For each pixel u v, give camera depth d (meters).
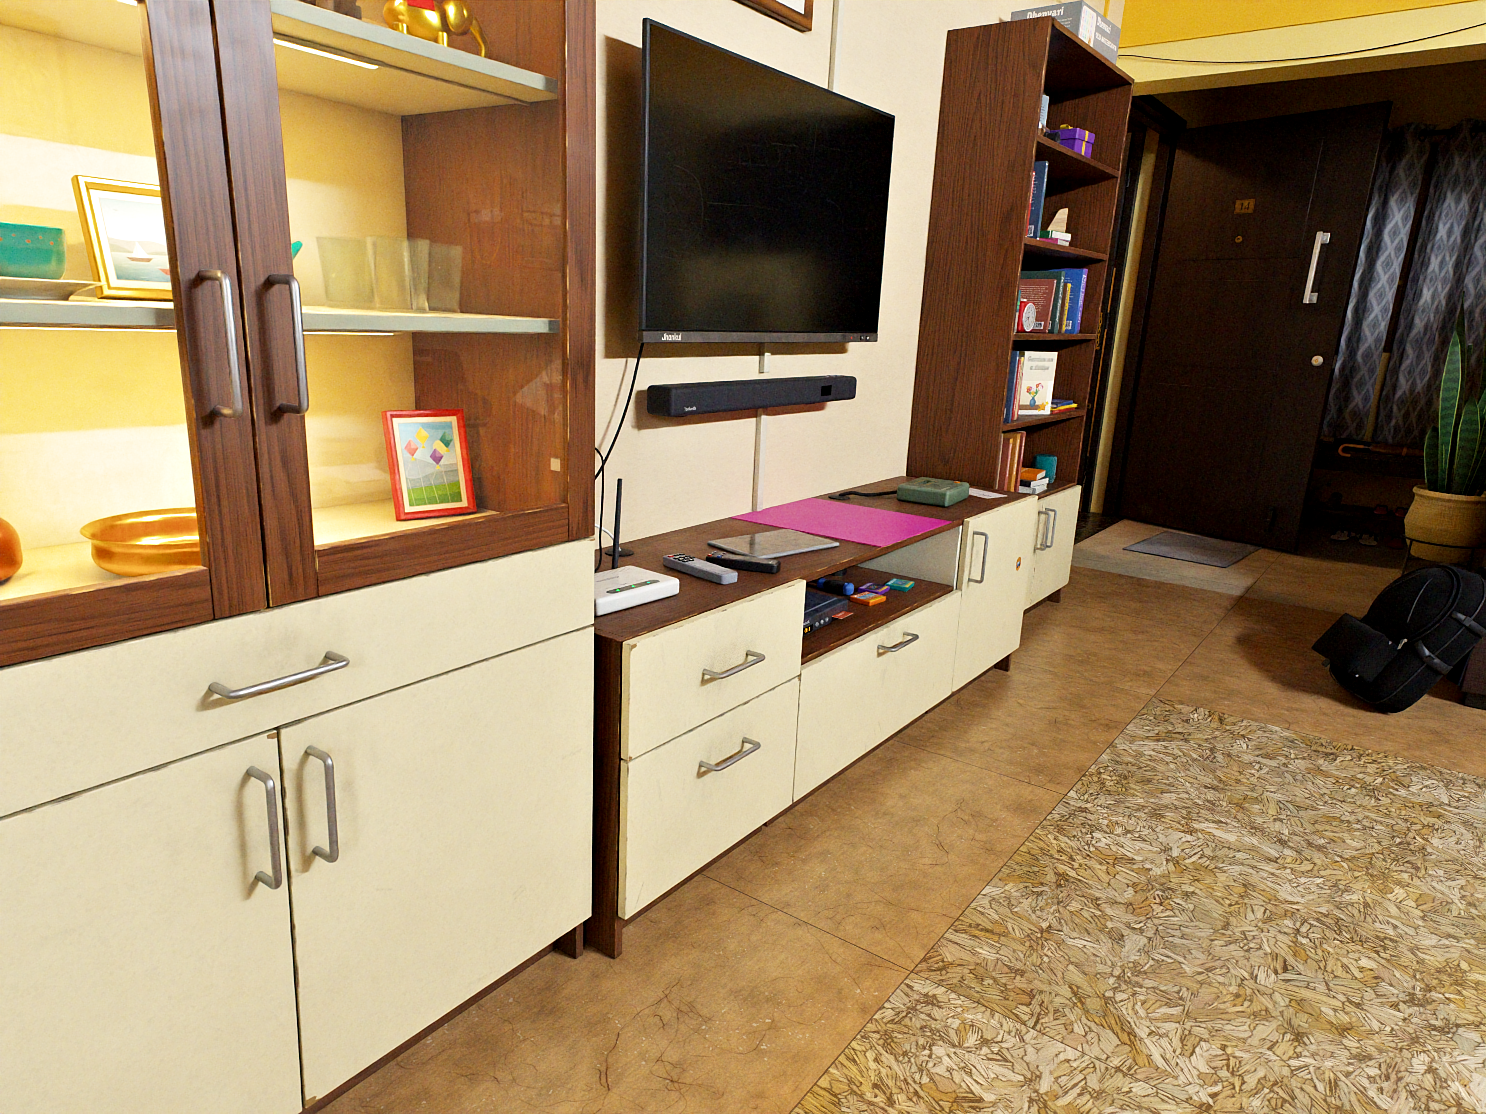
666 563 1.917
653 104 1.800
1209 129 4.873
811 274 2.328
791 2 2.210
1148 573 4.318
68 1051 0.975
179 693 0.992
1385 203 5.101
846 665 2.079
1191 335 5.050
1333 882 1.966
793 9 2.217
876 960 1.656
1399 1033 1.559
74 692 0.915
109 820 0.962
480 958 1.412
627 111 1.885
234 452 0.991
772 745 1.884
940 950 1.690
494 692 1.336
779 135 2.126
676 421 2.174
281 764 1.101
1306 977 1.676
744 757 1.807
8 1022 0.927
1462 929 1.839
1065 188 3.511
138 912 1.002
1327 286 4.527
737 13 2.092
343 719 1.151
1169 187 5.102
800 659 1.911
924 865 1.946
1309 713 2.820
